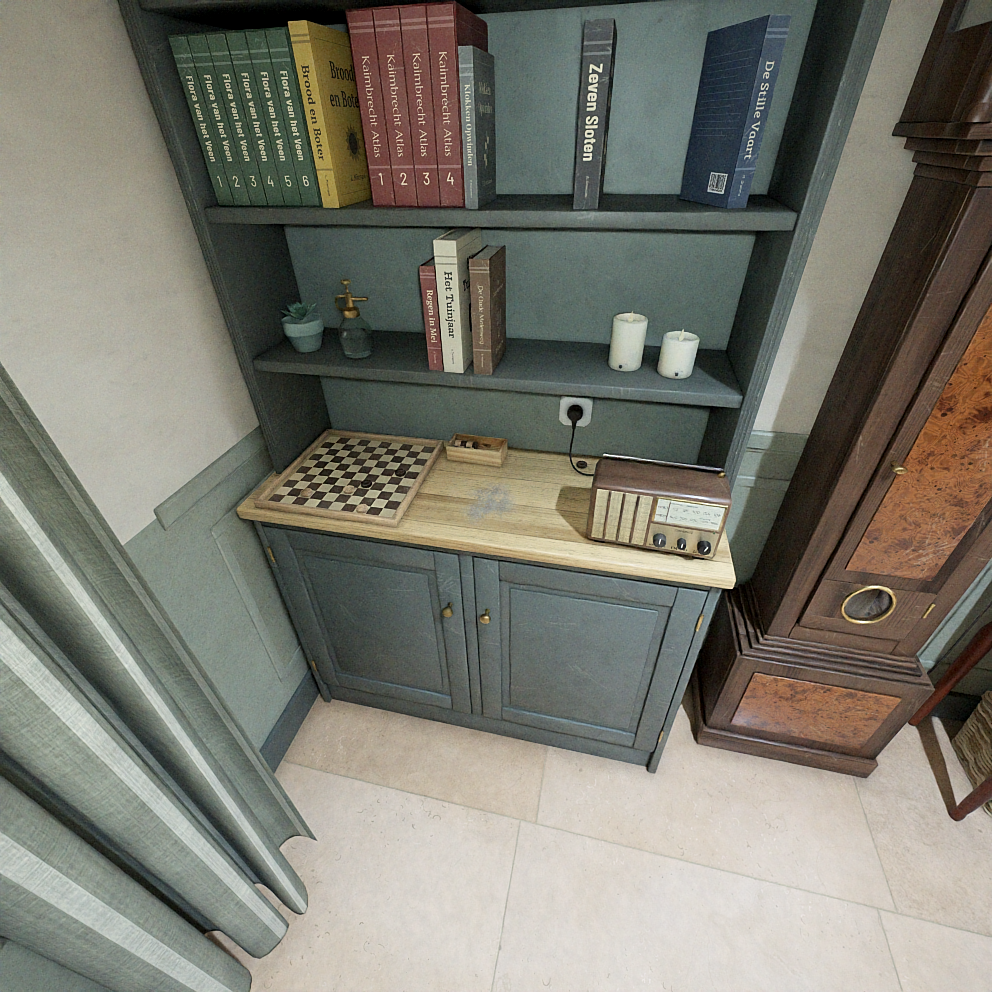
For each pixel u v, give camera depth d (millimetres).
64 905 658
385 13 740
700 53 850
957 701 1570
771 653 1309
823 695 1325
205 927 1193
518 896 1273
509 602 1211
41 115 744
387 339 1220
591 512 1020
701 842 1360
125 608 810
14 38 702
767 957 1171
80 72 789
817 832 1374
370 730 1633
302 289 1263
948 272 775
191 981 929
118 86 849
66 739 618
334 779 1512
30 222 747
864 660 1266
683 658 1175
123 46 849
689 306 1083
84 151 809
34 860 608
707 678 1582
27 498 542
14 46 703
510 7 839
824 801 1436
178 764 822
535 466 1315
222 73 829
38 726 586
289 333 1122
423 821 1415
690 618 1095
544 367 1058
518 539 1084
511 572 1139
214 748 1060
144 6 785
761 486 1305
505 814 1426
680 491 945
